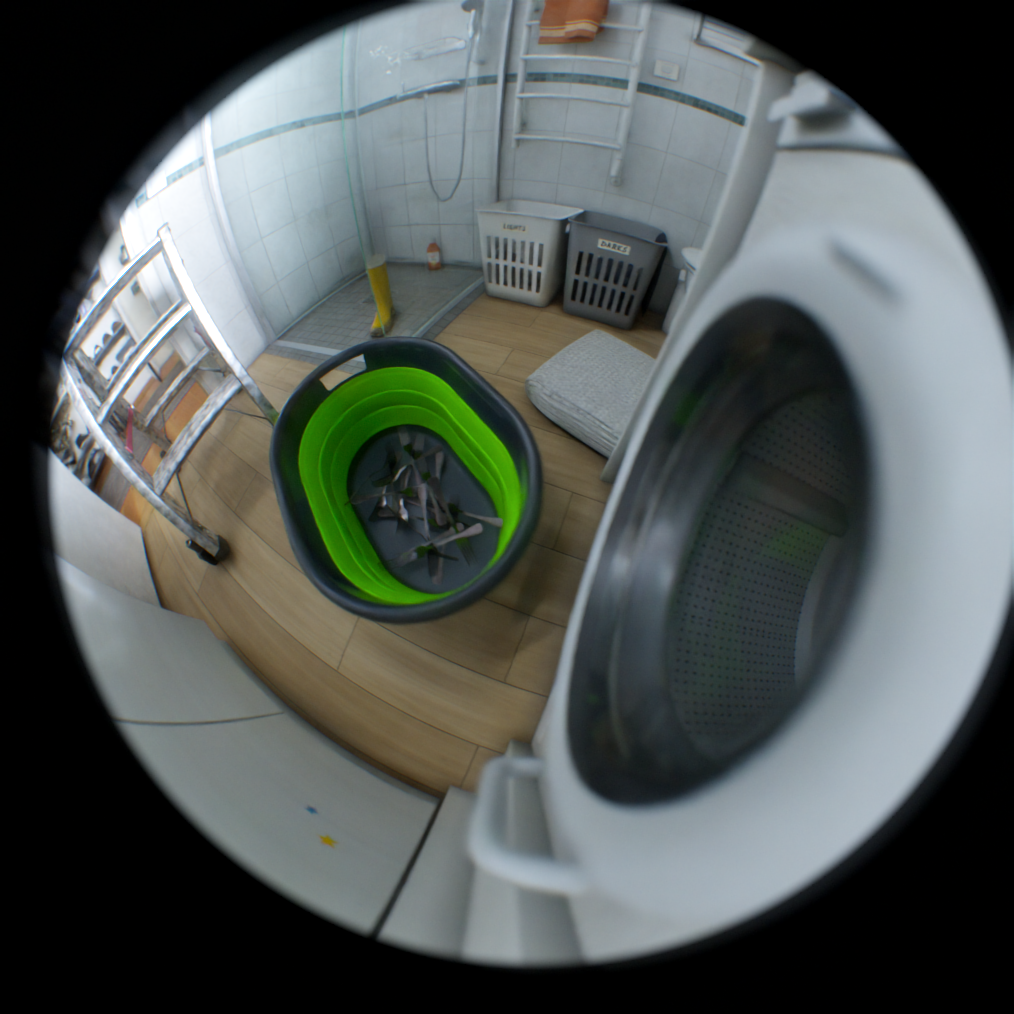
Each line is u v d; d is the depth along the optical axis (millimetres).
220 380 759
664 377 293
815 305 64
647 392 472
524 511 398
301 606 508
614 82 372
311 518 412
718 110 335
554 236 830
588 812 78
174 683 123
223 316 645
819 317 64
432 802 321
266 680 395
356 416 644
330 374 864
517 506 475
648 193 771
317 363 892
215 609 437
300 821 97
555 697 241
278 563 545
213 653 281
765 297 107
